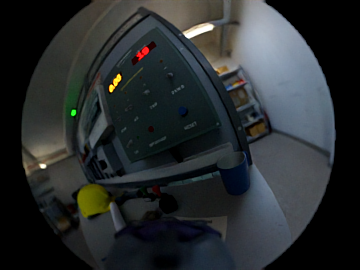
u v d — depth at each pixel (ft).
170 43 0.568
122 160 1.554
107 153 1.375
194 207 0.683
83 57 1.563
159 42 0.590
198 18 2.937
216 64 6.594
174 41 0.793
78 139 2.932
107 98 0.958
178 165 1.008
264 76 3.444
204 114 0.632
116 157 1.517
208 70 0.746
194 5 1.708
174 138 0.750
